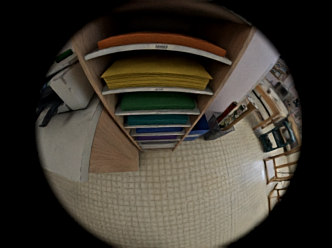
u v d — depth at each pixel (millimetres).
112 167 329
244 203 758
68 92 145
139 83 215
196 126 1131
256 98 2354
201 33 236
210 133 1046
